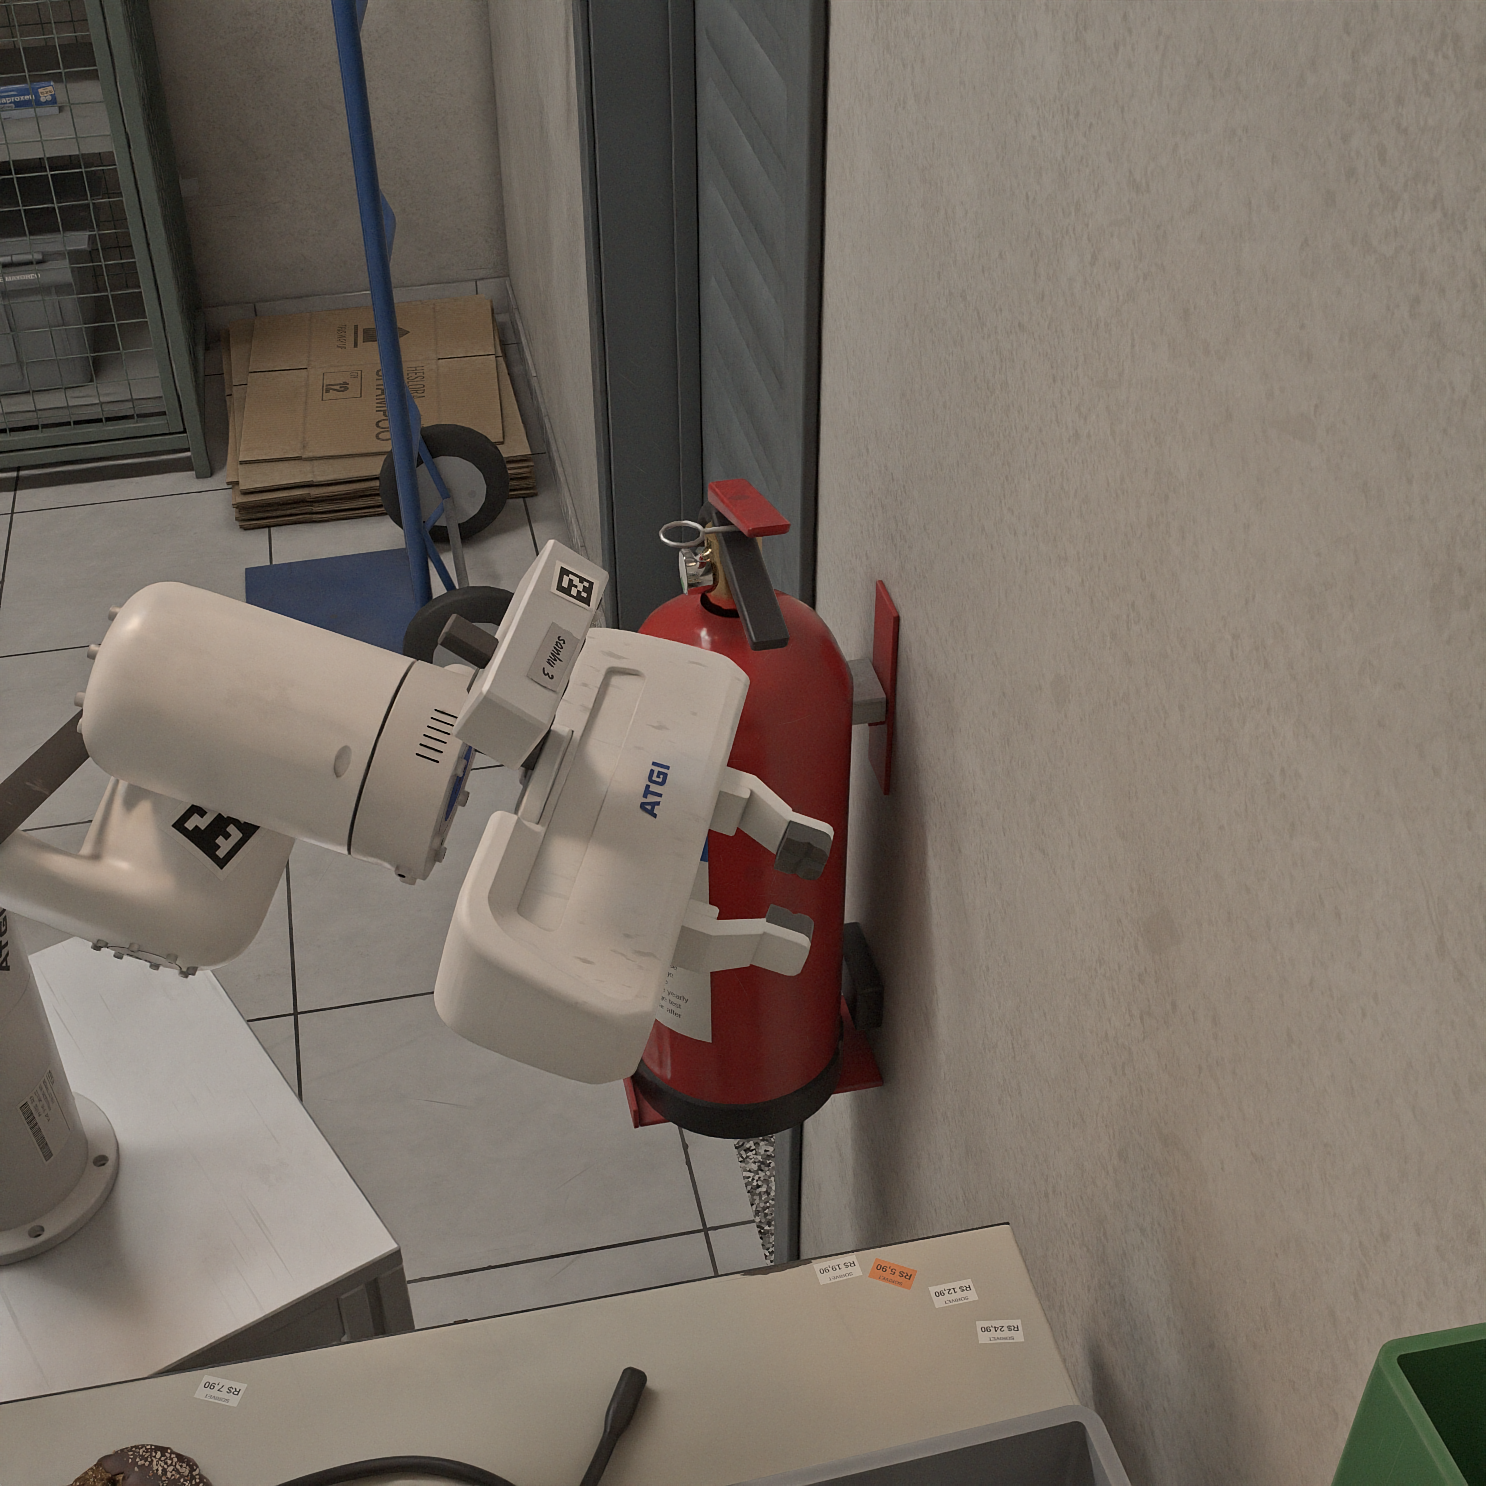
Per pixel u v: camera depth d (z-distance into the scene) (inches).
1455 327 21.27
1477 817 22.21
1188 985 31.59
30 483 127.79
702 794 28.49
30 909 28.75
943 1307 36.51
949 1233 37.93
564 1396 35.03
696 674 30.39
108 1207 43.45
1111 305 30.90
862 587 49.77
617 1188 83.01
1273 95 24.63
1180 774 30.74
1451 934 23.13
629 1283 79.25
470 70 135.44
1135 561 31.39
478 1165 83.96
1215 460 27.87
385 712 26.95
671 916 26.60
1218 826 29.54
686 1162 84.10
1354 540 24.18
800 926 27.62
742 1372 35.42
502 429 127.05
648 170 88.90
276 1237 42.84
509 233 139.92
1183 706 30.25
